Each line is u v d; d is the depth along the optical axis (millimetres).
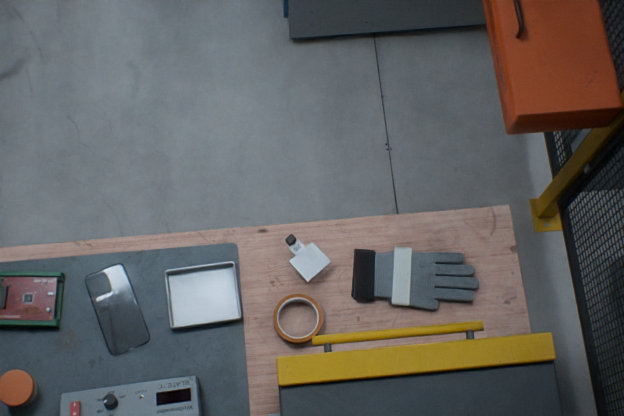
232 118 2602
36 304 1601
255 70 2654
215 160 2558
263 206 2516
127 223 2493
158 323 1614
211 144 2574
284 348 1605
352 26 2612
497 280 1652
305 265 1624
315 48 2681
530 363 1353
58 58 2656
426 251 1668
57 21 2697
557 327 2417
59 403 1564
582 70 1851
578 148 2136
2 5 2712
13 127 2581
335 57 2672
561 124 1890
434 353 1343
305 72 2654
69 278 1638
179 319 1614
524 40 1872
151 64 2655
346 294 1639
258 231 1675
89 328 1608
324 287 1642
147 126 2589
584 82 1842
